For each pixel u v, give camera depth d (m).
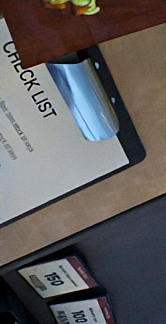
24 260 0.862
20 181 0.703
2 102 0.629
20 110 0.641
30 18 0.374
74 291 0.962
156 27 0.627
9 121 0.646
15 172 0.692
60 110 0.654
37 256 0.863
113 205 0.776
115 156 0.717
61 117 0.661
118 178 0.749
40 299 0.952
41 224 0.764
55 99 0.644
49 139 0.675
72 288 0.930
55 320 0.993
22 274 0.897
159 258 0.966
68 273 0.901
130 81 0.661
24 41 0.365
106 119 0.659
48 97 0.640
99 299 0.955
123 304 1.019
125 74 0.654
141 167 0.747
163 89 0.680
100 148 0.703
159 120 0.707
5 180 0.696
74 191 0.738
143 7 0.369
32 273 0.896
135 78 0.660
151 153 0.737
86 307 0.968
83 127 0.672
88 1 0.376
